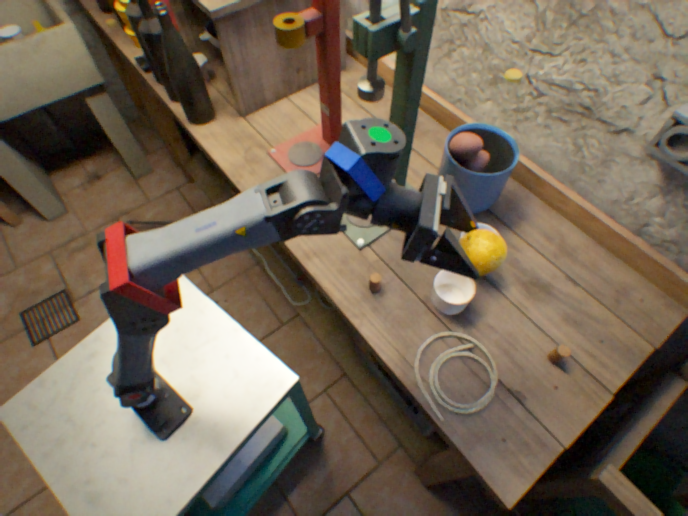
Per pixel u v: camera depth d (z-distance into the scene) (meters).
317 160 1.051
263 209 0.449
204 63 1.180
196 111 1.094
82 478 0.724
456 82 1.066
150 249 0.451
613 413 1.280
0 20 1.703
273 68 1.105
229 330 0.873
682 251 0.827
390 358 0.790
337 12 0.802
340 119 1.027
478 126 0.909
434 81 1.131
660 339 0.814
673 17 0.641
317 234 0.488
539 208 0.988
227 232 0.451
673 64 0.675
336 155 0.448
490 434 0.719
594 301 0.858
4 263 1.884
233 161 1.064
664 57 0.680
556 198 0.962
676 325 0.830
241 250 0.480
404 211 0.493
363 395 1.451
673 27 0.649
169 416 0.771
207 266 1.883
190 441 0.757
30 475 1.430
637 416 0.870
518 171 1.011
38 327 1.718
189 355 0.843
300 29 0.768
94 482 0.721
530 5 0.812
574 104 0.847
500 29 0.891
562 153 0.930
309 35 0.803
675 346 0.963
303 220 0.455
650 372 1.067
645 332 0.822
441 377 0.771
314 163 1.046
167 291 0.526
